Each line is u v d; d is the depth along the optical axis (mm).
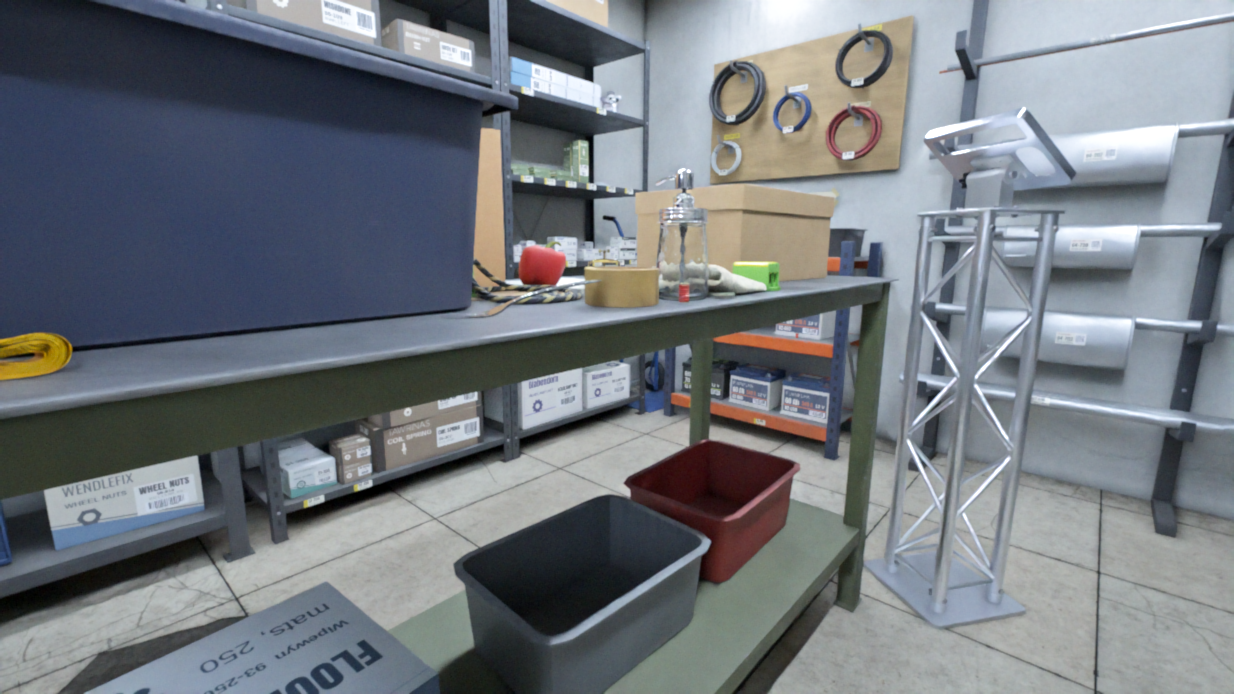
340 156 493
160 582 1564
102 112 369
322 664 671
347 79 486
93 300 383
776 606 1119
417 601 1491
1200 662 1295
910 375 1514
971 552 1446
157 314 413
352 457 1947
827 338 2601
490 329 500
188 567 1637
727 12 3032
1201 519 1980
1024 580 1608
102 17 361
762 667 1268
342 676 653
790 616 1123
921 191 2510
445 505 2037
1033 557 1728
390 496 2106
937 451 2610
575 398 2771
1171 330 1944
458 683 917
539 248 877
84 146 366
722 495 1582
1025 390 1378
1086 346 2059
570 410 2753
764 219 1128
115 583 1558
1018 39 2207
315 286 497
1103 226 2009
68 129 358
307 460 1897
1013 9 2205
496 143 854
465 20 2436
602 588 1167
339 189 498
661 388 3712
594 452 2569
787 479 1334
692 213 748
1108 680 1238
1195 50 1892
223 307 445
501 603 863
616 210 3436
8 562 1368
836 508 2040
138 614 1429
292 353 385
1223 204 1849
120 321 397
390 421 2030
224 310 446
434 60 1988
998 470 1419
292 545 1760
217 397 332
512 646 867
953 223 2383
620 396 3023
